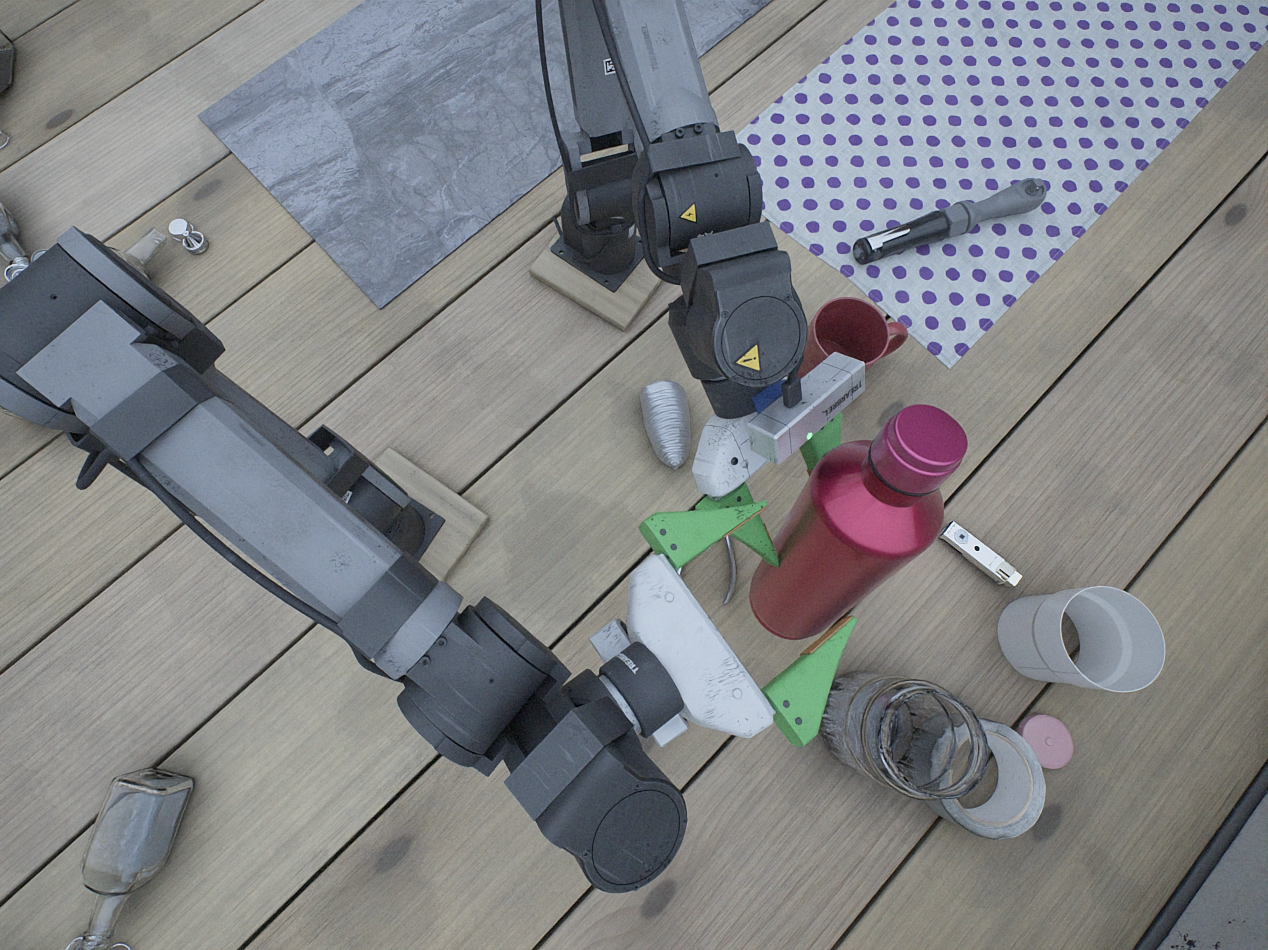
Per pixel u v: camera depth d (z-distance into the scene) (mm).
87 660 673
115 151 855
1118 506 703
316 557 313
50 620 685
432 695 318
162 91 882
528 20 904
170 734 652
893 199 816
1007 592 680
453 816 627
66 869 619
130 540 708
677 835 313
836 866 611
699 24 897
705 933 597
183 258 807
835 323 722
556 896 607
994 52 879
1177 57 872
